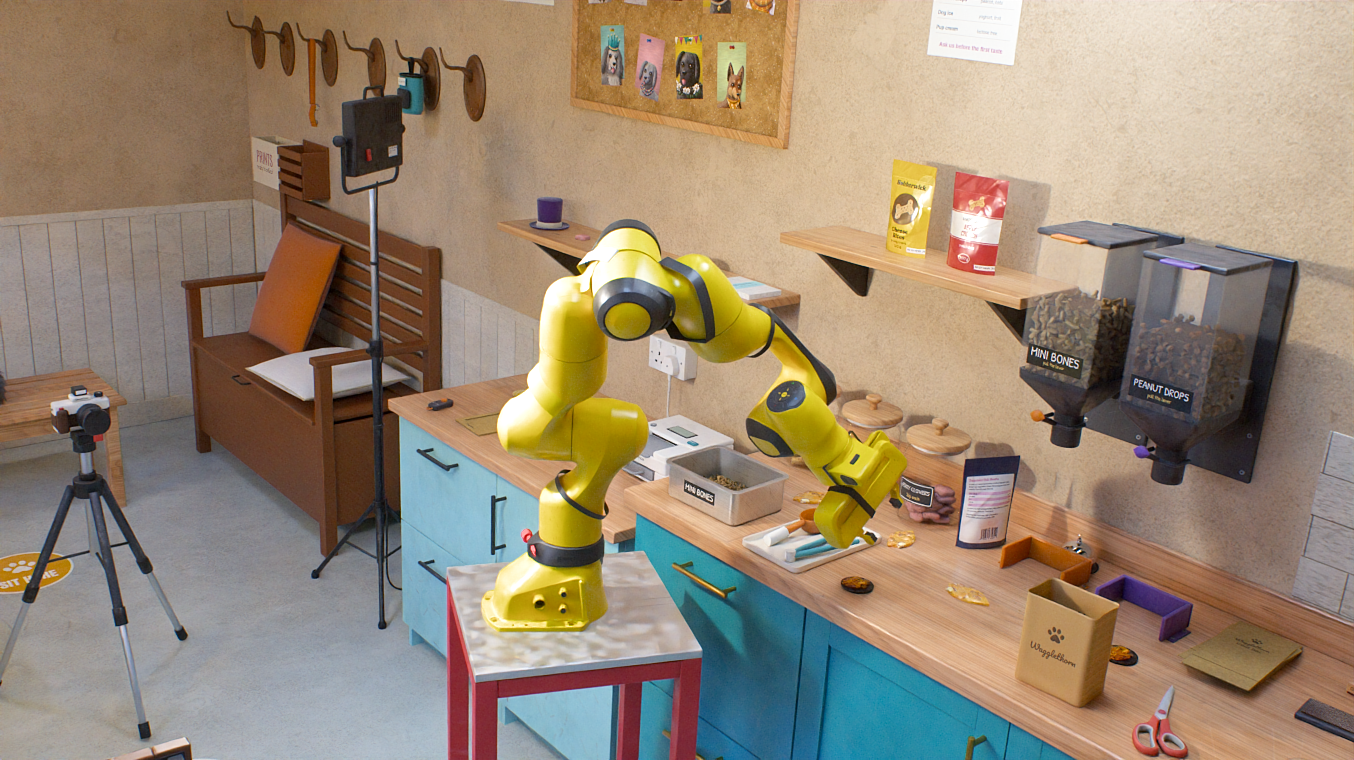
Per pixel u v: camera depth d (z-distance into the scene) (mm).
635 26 3223
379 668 3595
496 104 3790
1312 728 1912
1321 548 2113
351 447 4173
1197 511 2280
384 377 4318
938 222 2612
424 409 3406
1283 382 2121
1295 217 2061
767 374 3083
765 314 2042
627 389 3529
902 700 2161
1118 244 2063
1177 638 2147
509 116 3748
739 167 3036
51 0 4606
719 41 2998
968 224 2426
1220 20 2100
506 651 2101
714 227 3140
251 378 4447
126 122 4891
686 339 1978
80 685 3427
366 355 4092
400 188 4326
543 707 3155
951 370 2651
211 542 4276
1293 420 2119
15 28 4555
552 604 2180
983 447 2622
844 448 2073
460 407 3438
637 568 2415
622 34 3266
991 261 2416
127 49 4821
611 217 3453
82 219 4878
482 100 3828
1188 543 2304
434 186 4149
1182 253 2005
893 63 2632
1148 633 2164
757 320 2014
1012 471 2433
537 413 2070
